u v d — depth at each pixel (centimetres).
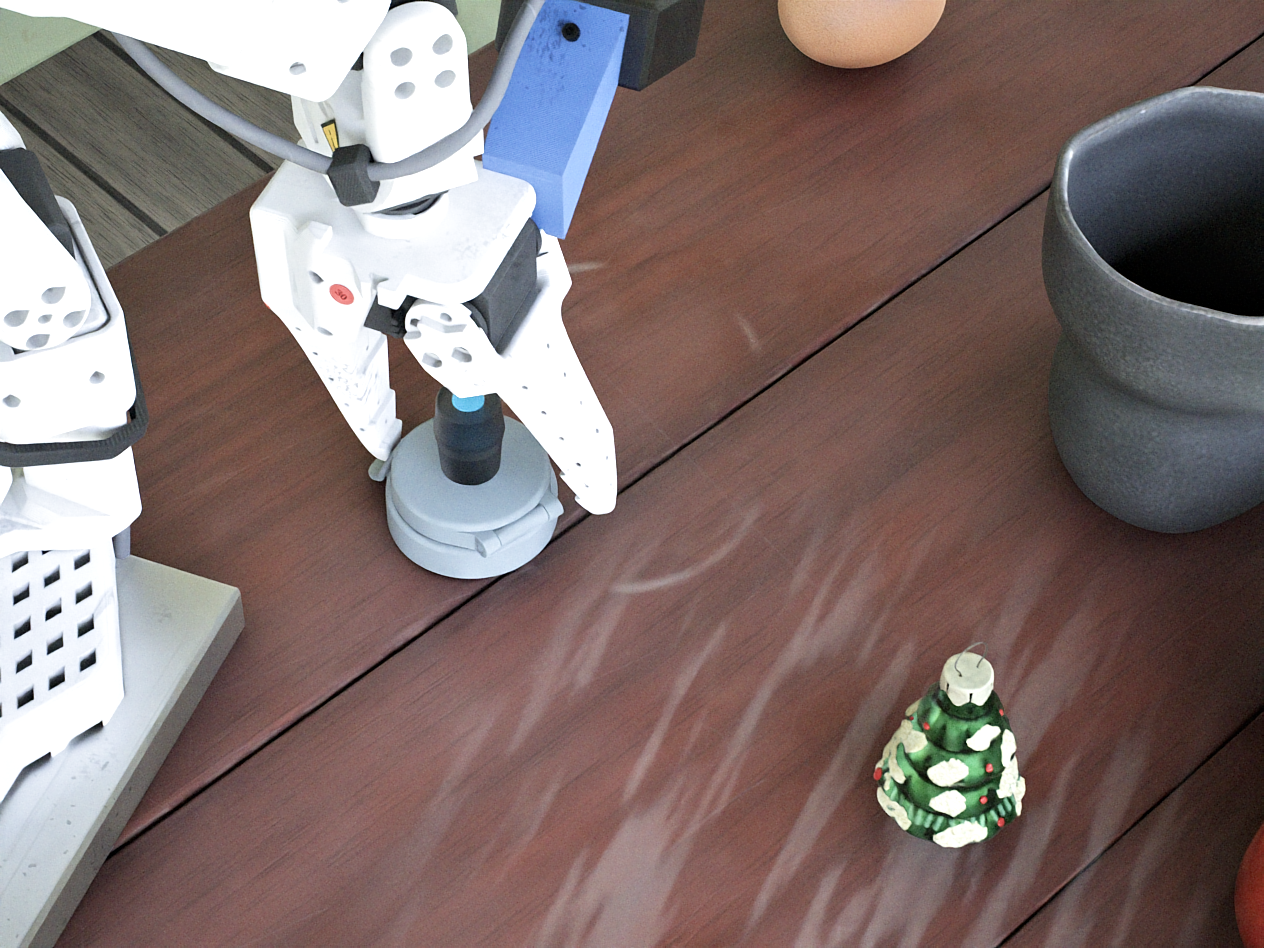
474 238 70.6
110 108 200.8
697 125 89.8
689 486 79.8
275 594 77.0
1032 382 82.7
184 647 73.6
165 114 200.4
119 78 202.9
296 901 70.6
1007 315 84.5
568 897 70.8
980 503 79.6
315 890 70.8
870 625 76.7
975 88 91.3
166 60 204.3
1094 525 79.2
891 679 75.5
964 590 77.5
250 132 66.1
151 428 80.9
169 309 84.0
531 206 71.6
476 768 73.3
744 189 87.9
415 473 77.2
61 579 72.8
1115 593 77.6
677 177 88.2
